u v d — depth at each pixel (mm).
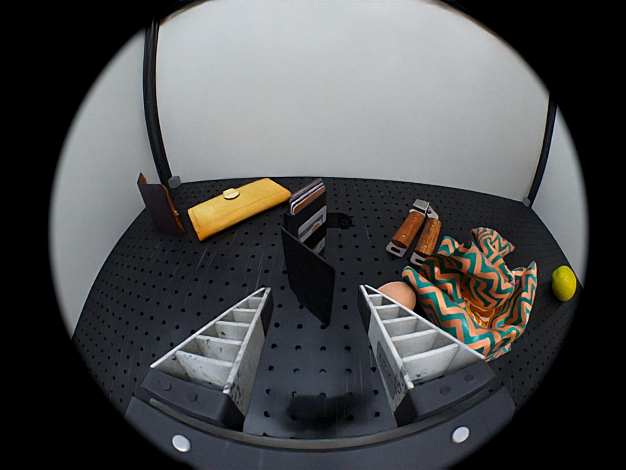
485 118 330
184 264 261
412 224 314
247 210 337
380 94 345
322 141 423
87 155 151
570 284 119
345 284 247
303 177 478
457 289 187
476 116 335
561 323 113
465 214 378
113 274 223
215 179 482
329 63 305
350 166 461
